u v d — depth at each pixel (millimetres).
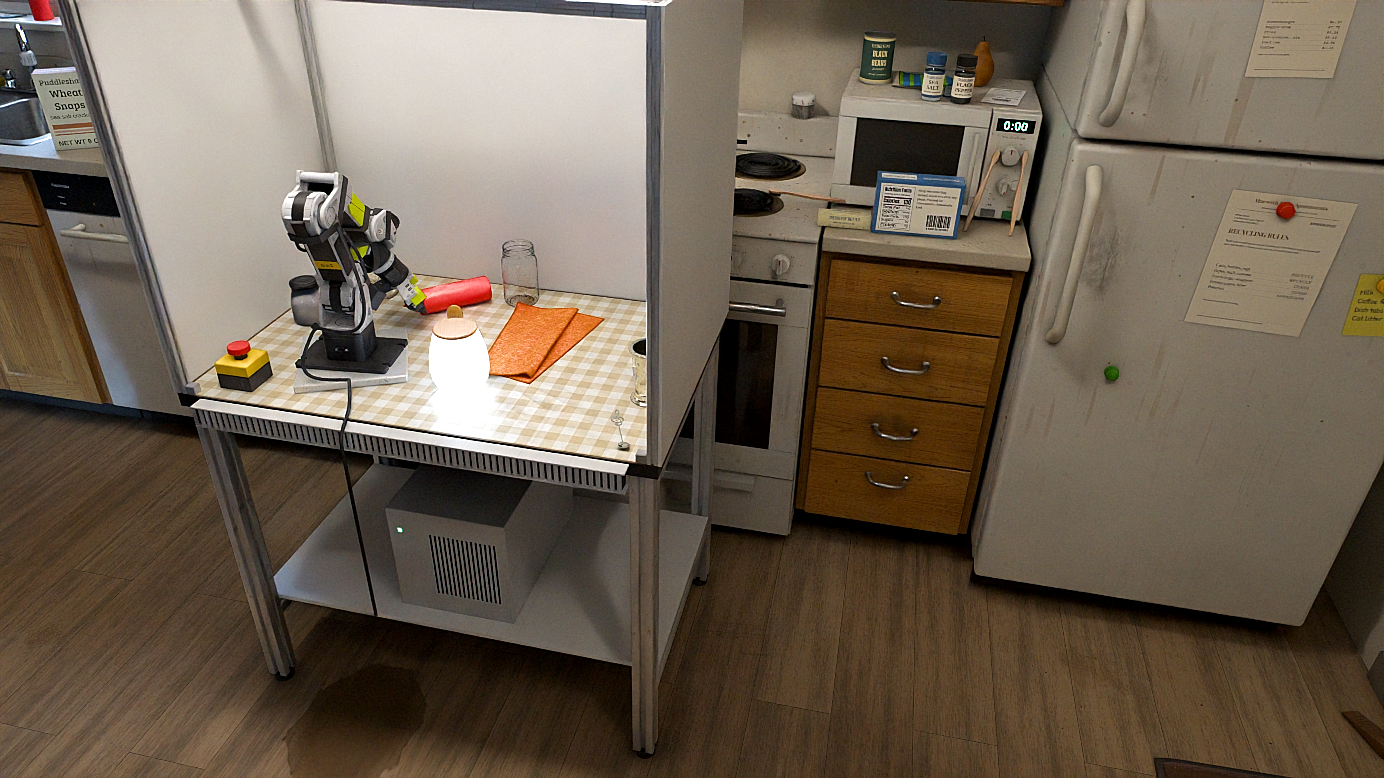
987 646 2298
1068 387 2051
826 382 2335
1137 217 1839
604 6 1229
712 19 1509
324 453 2937
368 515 2316
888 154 2186
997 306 2137
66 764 1970
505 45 1909
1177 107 1726
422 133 2049
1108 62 1714
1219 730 2097
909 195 2083
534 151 2010
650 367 1494
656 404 1527
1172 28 1664
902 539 2635
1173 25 1662
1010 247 2083
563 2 1238
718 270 1891
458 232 2153
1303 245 1796
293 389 1781
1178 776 1981
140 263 1625
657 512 1692
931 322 2193
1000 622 2368
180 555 2525
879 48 2212
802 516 2687
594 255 2103
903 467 2410
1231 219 1802
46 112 2491
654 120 1295
